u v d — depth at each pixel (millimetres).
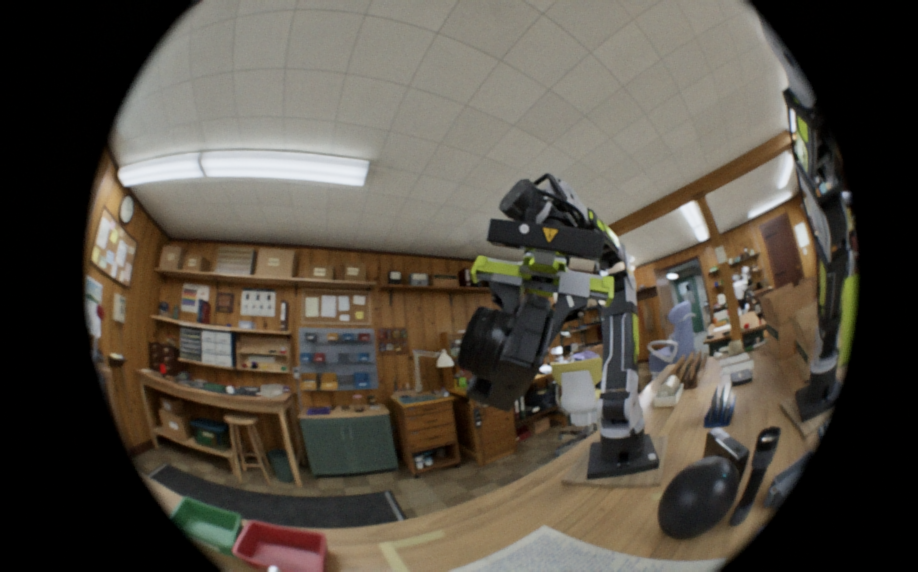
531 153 1430
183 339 1076
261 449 1148
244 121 710
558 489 306
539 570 117
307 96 764
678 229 2844
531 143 1340
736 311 1254
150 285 821
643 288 4714
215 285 1542
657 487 199
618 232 2511
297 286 2074
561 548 150
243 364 1480
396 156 1331
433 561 151
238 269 1641
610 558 99
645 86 813
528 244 246
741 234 2689
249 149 894
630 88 855
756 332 1103
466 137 1261
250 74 490
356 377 2120
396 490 1350
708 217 1541
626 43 594
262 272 1730
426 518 258
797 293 224
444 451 1916
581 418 1734
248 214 1457
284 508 723
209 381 1226
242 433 1258
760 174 1190
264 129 827
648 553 75
